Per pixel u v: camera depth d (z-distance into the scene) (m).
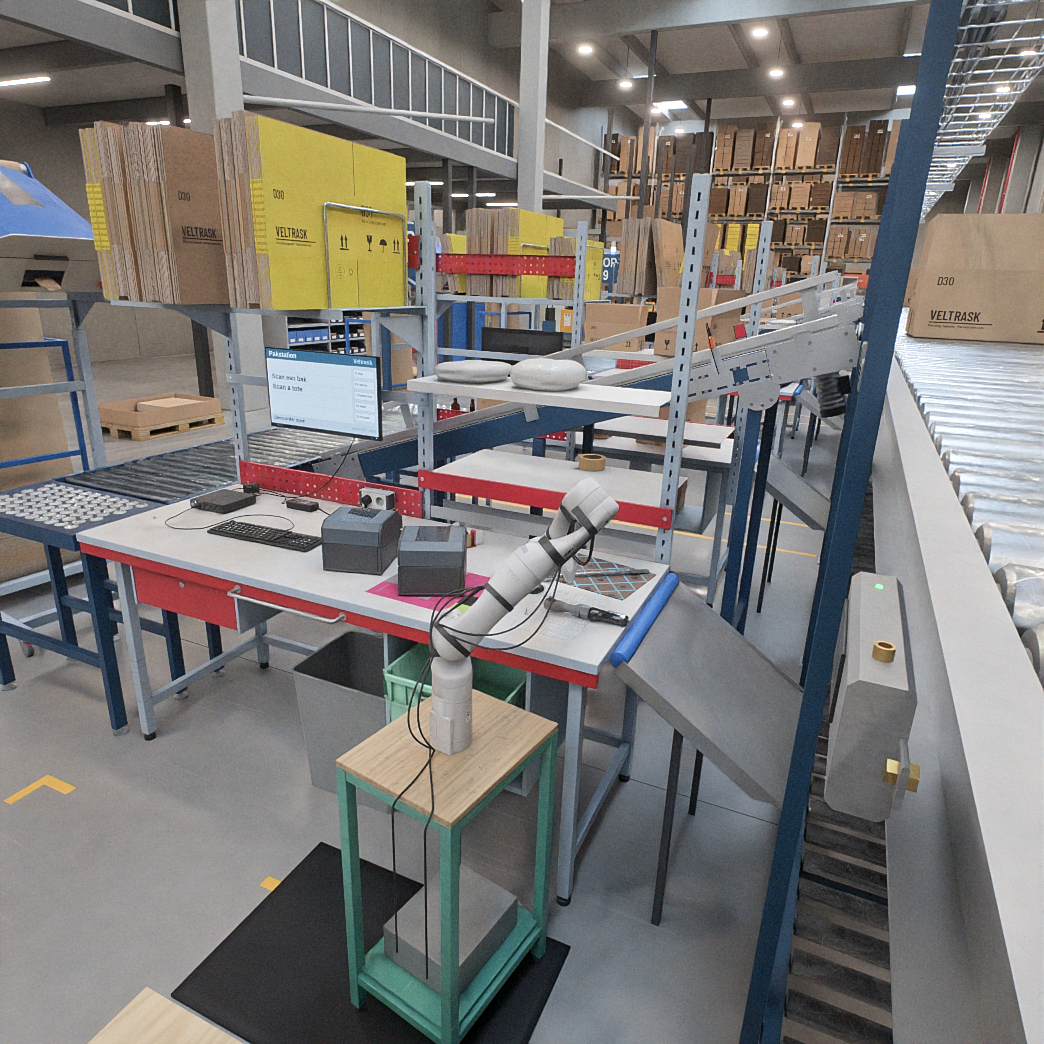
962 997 0.255
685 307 2.215
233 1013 1.830
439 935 1.781
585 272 3.974
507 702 1.954
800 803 1.195
